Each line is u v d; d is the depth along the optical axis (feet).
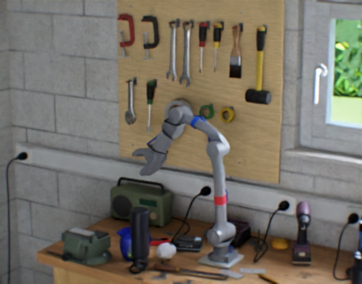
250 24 11.137
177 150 12.228
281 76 11.069
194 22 11.591
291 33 10.977
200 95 11.807
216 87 11.638
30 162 13.741
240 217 12.047
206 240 11.625
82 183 13.514
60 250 11.243
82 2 12.698
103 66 12.756
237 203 11.857
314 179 11.278
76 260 10.388
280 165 11.509
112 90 12.766
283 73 11.172
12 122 14.055
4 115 13.873
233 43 11.340
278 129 11.269
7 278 14.483
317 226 11.411
